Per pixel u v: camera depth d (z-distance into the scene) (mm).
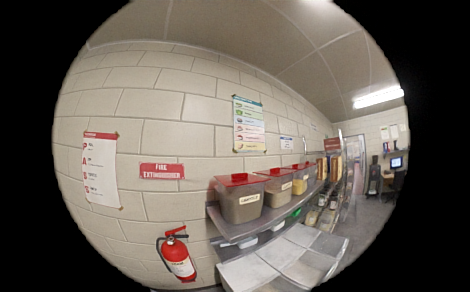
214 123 620
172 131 501
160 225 365
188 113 554
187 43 579
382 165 875
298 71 878
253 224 328
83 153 205
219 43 625
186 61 583
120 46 305
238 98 726
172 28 396
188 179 500
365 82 554
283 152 892
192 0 195
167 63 515
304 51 587
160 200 407
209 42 606
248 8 290
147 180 398
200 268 351
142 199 363
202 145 567
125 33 241
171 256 219
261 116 806
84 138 217
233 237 253
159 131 468
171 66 528
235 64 800
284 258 377
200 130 574
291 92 1219
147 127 438
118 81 347
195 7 260
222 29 483
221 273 295
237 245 424
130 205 317
